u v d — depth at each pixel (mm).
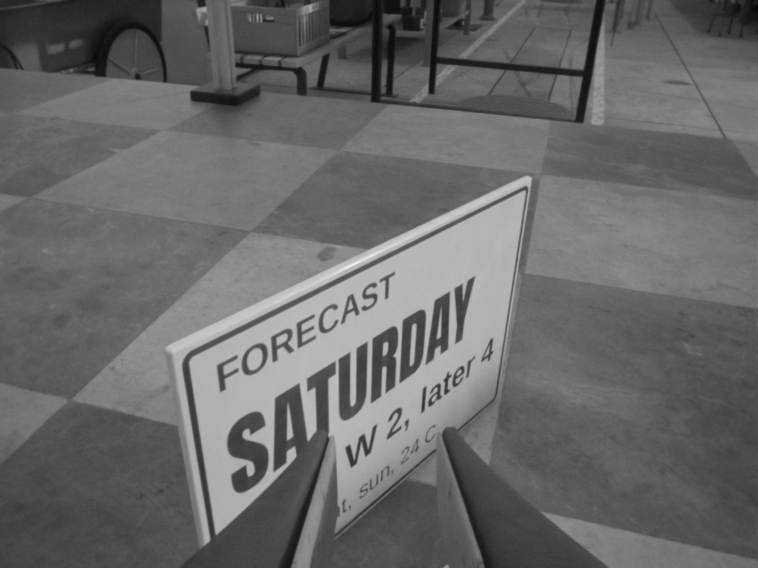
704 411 281
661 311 353
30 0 3132
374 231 433
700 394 291
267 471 175
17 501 229
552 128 660
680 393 291
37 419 266
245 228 433
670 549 218
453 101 3788
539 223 452
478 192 500
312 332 168
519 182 226
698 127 3448
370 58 4865
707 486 243
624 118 3557
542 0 8836
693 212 477
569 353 317
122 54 2905
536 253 411
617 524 227
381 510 230
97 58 2765
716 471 250
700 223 459
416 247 191
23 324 327
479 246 220
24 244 405
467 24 5921
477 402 267
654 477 247
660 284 380
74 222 435
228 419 156
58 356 304
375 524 225
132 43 2957
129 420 267
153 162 542
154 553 212
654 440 264
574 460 254
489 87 4122
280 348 161
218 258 394
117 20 2898
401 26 4862
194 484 155
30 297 350
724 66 5011
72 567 206
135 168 528
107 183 498
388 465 227
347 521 220
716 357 316
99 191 484
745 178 545
